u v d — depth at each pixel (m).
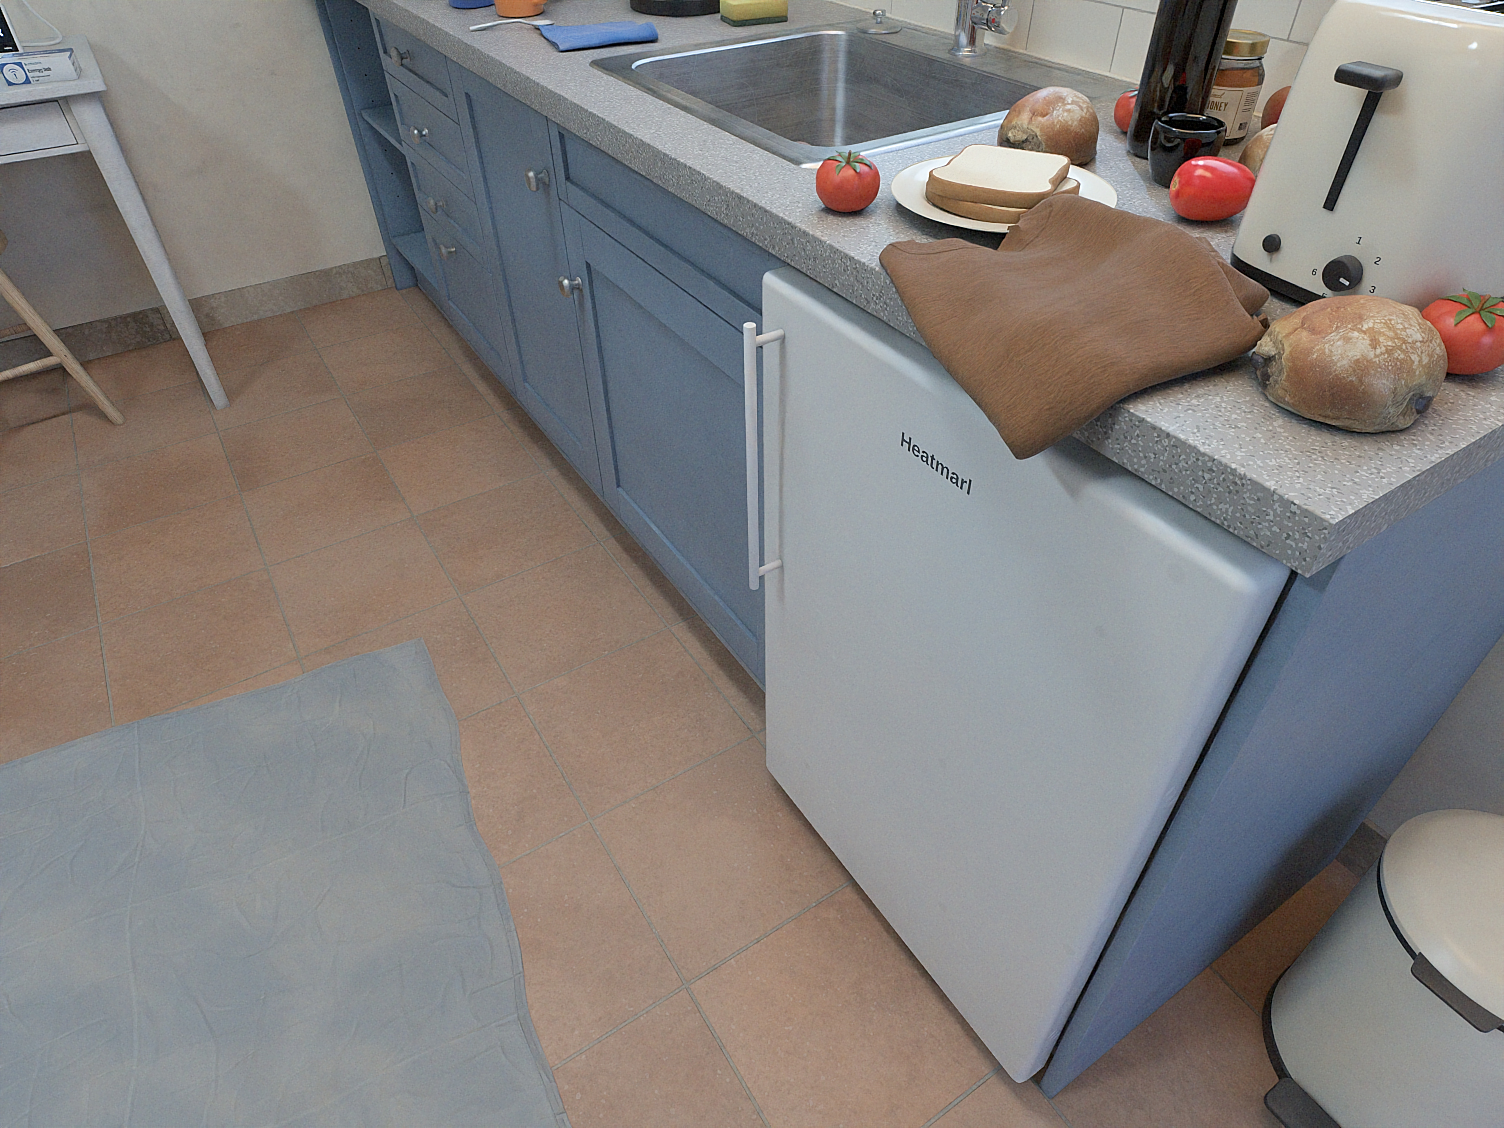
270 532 1.939
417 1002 1.197
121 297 2.486
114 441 2.209
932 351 0.665
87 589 1.810
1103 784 0.734
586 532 1.929
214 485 2.069
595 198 1.281
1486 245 0.603
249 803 1.430
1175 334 0.593
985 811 0.905
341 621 1.735
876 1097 1.107
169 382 2.420
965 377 0.628
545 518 1.966
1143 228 0.673
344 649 1.680
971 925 1.021
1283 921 1.270
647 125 1.041
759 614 1.317
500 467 2.111
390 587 1.806
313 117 2.498
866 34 1.367
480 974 1.223
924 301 0.683
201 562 1.868
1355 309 0.547
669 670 1.633
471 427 2.240
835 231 0.800
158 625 1.732
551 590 1.794
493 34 1.403
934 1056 1.142
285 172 2.534
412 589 1.801
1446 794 1.171
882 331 0.795
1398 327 0.531
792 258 0.837
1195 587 0.584
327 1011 1.190
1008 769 0.843
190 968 1.234
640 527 1.640
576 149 1.284
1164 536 0.592
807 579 1.053
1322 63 0.613
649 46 1.333
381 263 2.795
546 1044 1.157
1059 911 0.858
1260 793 0.778
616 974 1.223
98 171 2.310
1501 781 1.105
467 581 1.817
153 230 2.025
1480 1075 0.883
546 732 1.531
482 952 1.246
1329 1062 1.028
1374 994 0.945
